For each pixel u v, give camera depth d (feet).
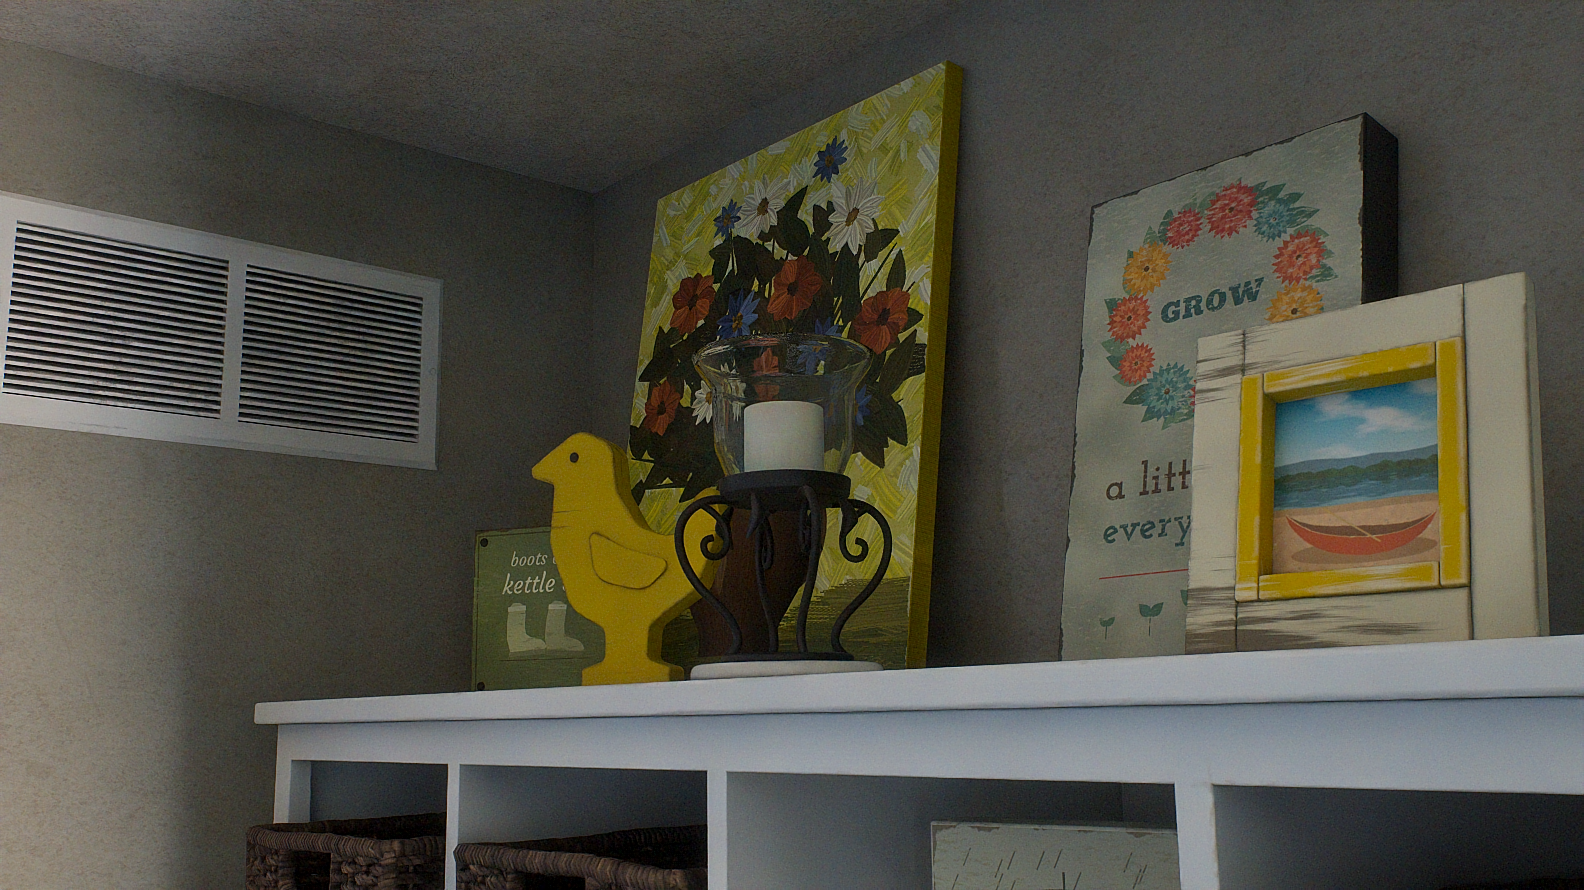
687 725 2.584
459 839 3.184
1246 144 3.165
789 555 3.836
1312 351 2.327
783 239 4.207
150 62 4.173
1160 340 3.040
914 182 3.810
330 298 4.526
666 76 4.313
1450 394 2.135
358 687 4.404
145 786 3.967
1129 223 3.206
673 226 4.702
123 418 4.056
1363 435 2.264
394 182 4.736
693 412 4.351
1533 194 2.679
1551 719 1.472
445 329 4.779
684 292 4.554
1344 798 1.956
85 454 3.992
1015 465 3.577
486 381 4.851
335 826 3.930
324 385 4.473
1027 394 3.571
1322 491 2.281
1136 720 1.856
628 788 3.488
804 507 2.788
